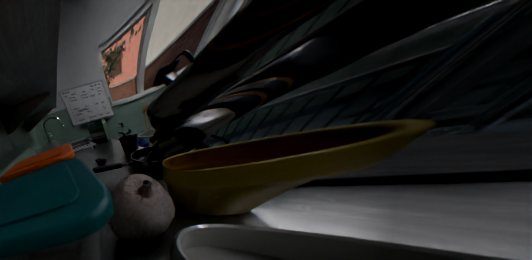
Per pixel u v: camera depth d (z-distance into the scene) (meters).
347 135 0.172
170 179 0.209
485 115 1.025
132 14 1.693
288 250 0.149
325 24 0.261
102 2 1.663
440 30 0.951
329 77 0.940
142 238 0.189
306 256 0.147
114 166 0.464
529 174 0.198
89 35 1.740
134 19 1.724
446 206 0.186
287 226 0.181
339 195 0.206
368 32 0.252
